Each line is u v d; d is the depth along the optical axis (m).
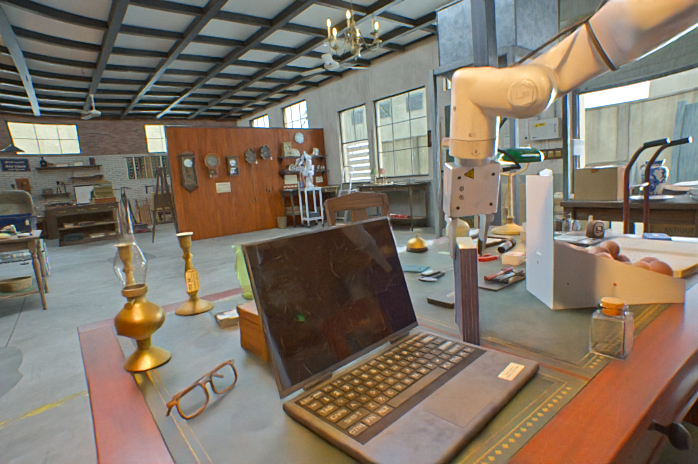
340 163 9.193
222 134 8.025
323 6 5.196
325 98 9.271
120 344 0.798
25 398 2.113
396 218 7.206
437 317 0.823
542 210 0.835
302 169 8.863
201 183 7.836
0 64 6.670
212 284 4.258
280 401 0.554
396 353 0.639
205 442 0.472
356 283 0.652
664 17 0.437
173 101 9.886
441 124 6.740
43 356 2.625
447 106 6.587
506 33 2.399
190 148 7.655
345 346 0.608
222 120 13.242
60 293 4.319
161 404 0.563
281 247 0.572
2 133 9.831
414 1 5.234
